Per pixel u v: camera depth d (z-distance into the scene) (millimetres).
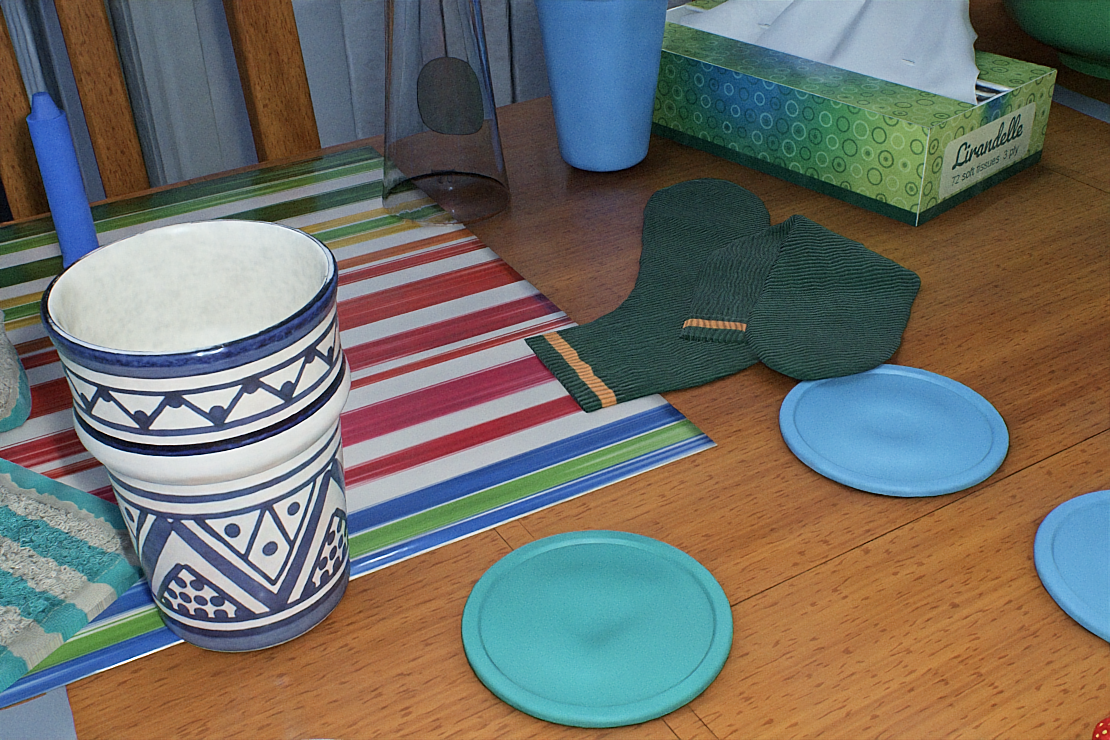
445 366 516
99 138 779
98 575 404
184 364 311
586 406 483
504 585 396
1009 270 574
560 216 639
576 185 672
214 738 351
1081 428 466
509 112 771
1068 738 341
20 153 757
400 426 480
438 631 384
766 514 428
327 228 634
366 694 363
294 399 336
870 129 614
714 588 390
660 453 459
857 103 619
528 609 386
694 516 428
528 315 551
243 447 330
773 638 377
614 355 514
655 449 461
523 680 361
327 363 346
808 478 445
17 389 489
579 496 440
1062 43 765
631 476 448
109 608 397
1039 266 577
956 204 635
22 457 470
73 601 394
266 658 377
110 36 767
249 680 369
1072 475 441
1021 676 361
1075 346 516
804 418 471
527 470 453
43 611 391
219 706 361
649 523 426
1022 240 600
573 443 466
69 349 317
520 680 361
